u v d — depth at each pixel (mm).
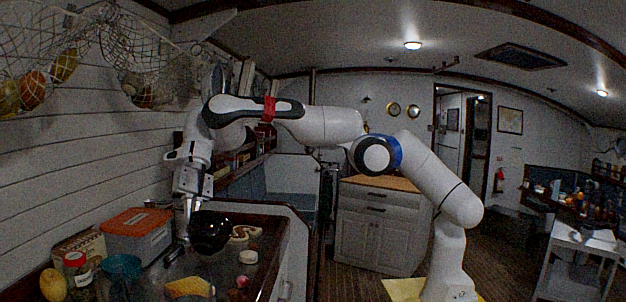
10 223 475
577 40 1263
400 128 4220
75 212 765
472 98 4774
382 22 1821
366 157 826
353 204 2981
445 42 2229
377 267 2922
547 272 2301
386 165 833
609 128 3058
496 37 1817
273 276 883
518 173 4197
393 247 2815
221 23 1246
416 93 4118
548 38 1471
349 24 1869
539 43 1645
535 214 3754
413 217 2686
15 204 498
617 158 2889
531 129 4055
